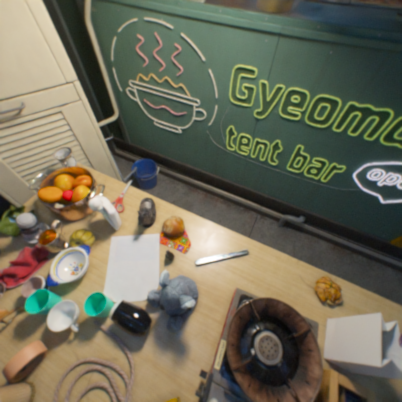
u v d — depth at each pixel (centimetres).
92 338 77.0
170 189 207.7
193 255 94.1
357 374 72.1
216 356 67.0
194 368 72.3
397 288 158.3
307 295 85.1
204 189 203.9
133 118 177.9
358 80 93.1
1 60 83.3
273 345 67.7
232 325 67.3
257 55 103.1
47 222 102.9
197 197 202.6
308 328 66.0
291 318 69.6
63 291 85.7
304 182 146.4
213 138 154.5
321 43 89.7
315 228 174.6
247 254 94.4
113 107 166.1
